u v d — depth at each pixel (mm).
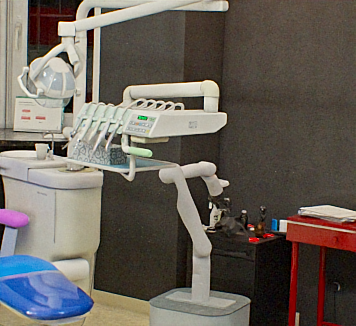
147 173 6293
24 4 6896
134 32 6260
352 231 5523
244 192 6397
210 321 5410
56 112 6827
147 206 6314
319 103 6054
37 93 4761
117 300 6507
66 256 5511
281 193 6249
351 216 5685
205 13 6202
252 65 6290
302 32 6079
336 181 6034
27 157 5770
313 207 5904
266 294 5996
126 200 6403
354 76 5915
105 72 6413
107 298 6553
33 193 5610
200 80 6232
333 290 6097
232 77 6378
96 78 6458
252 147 6338
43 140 6425
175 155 6163
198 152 6293
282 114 6200
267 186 6300
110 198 6474
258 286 5914
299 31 6090
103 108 4733
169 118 4512
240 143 6384
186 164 6205
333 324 6051
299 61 6106
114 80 6378
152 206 6292
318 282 6080
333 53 5977
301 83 6110
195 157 6273
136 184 6348
